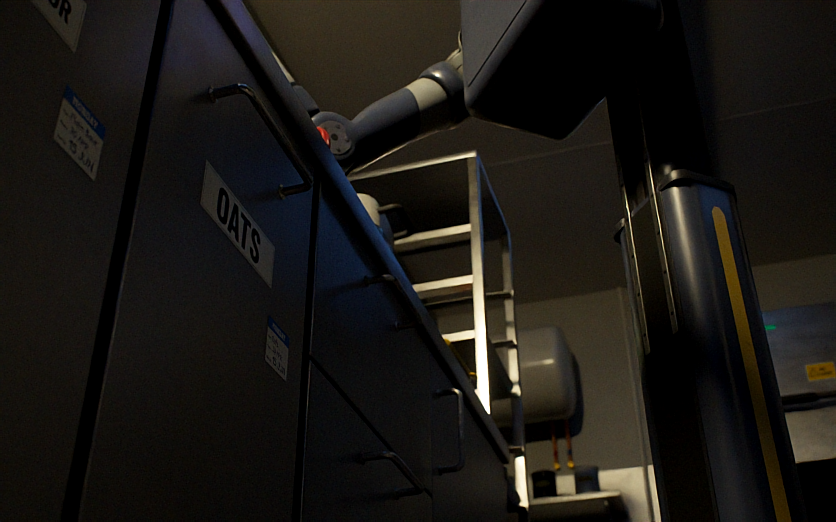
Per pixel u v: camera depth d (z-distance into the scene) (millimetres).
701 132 1362
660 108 1367
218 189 907
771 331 3449
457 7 3093
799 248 4240
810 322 3422
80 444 657
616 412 4203
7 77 633
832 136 3622
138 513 692
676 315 1203
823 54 3271
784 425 1119
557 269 4372
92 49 738
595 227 4102
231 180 940
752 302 1202
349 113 3505
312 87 3393
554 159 3727
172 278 796
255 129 1019
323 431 1058
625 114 1431
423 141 3635
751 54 3270
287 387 985
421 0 3069
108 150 736
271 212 1022
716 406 1110
